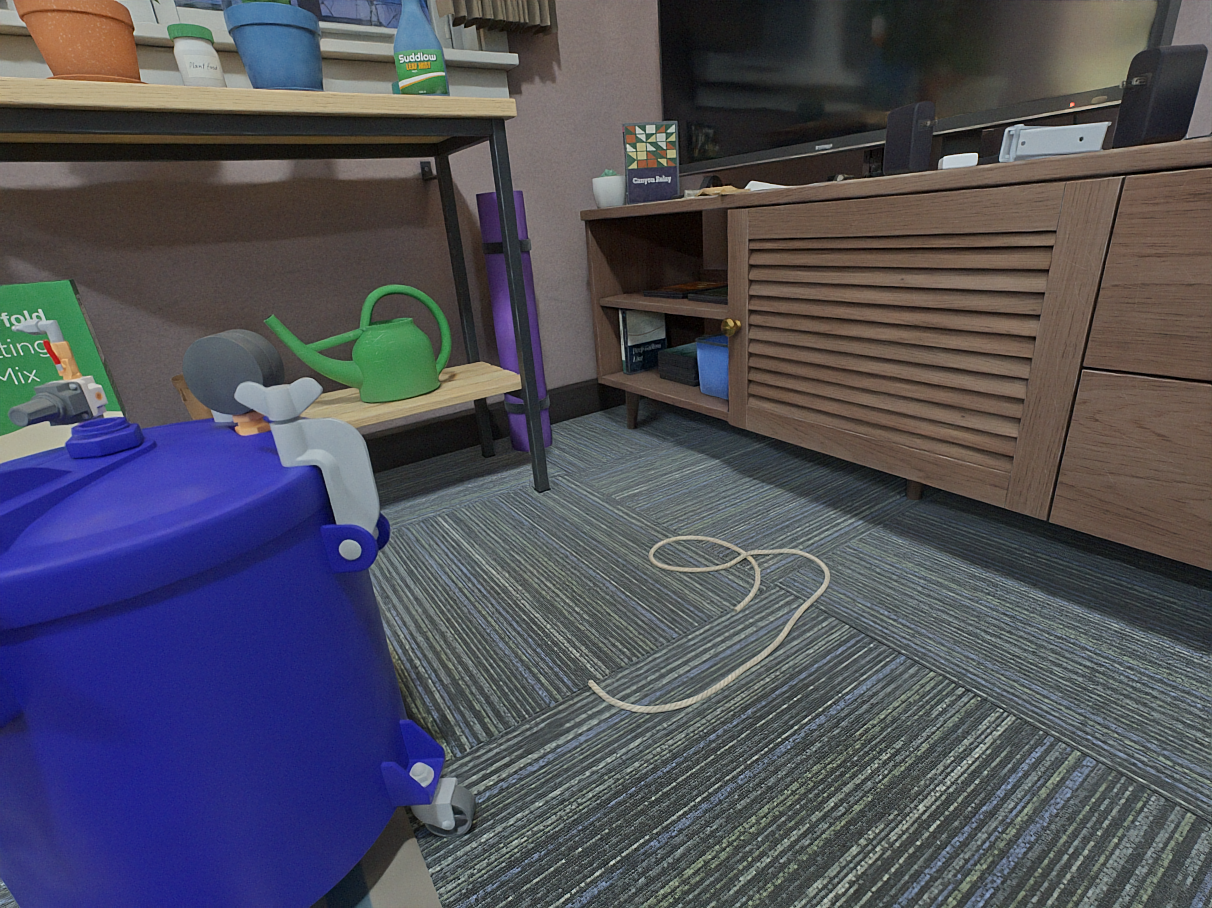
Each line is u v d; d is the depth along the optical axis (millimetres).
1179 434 646
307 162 1256
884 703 691
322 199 1289
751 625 840
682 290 1437
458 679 784
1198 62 619
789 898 504
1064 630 780
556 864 546
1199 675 694
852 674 737
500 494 1322
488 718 717
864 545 1010
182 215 1165
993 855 524
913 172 862
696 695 726
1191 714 646
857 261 900
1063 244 684
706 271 1687
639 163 1399
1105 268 659
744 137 1277
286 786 437
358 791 495
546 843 566
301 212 1274
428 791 538
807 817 569
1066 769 596
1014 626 794
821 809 576
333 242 1322
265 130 875
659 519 1155
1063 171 673
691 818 578
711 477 1318
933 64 946
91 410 489
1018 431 779
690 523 1131
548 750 667
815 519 1107
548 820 588
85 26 800
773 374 1104
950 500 1133
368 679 507
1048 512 775
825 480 1258
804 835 553
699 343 1335
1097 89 797
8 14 941
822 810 575
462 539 1142
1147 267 631
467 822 579
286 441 429
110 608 343
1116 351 671
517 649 832
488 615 910
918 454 899
